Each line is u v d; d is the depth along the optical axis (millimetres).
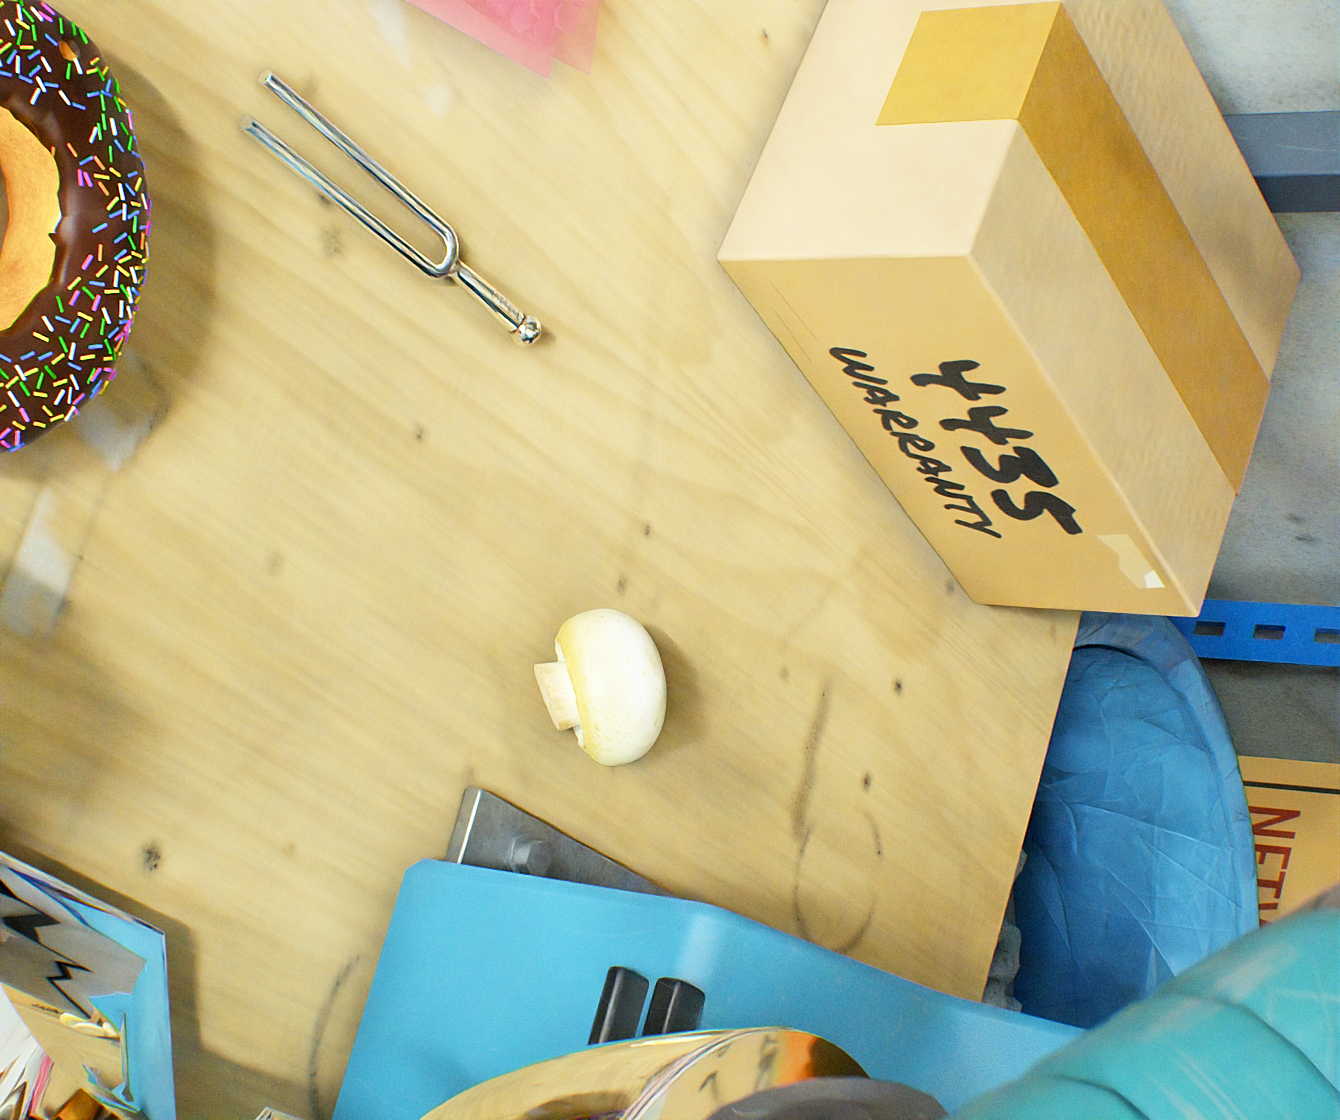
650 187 787
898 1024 671
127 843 630
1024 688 985
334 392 682
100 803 623
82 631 617
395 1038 682
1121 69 836
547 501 755
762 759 847
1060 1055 101
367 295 691
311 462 677
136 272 582
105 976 601
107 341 575
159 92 628
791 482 854
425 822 718
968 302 783
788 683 857
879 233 783
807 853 871
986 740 964
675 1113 432
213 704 652
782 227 806
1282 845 1497
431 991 682
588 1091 439
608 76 769
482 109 724
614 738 732
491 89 727
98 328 573
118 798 628
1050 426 826
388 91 693
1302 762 1515
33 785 606
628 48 776
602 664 729
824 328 825
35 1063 556
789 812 861
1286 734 1768
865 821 899
